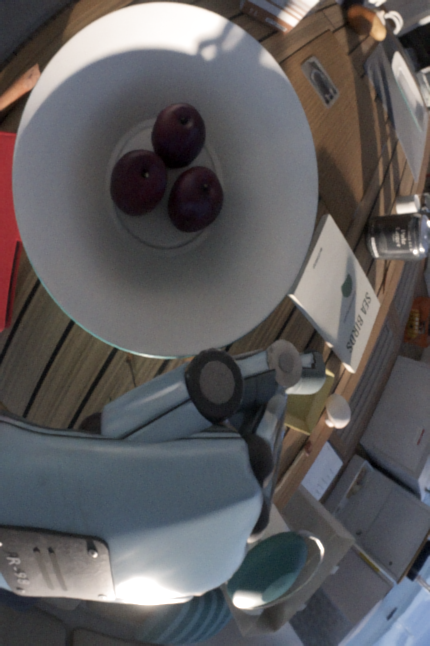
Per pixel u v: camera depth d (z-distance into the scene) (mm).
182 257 236
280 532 190
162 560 57
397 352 1764
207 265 230
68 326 220
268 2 211
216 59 173
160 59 165
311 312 313
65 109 135
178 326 182
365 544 1353
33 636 292
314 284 310
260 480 74
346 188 339
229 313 194
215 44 161
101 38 120
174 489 60
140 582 56
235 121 214
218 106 208
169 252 234
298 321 325
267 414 106
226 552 68
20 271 193
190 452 67
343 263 329
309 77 308
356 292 348
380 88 365
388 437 1483
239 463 71
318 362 110
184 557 60
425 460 1132
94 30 110
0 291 171
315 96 299
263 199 226
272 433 92
